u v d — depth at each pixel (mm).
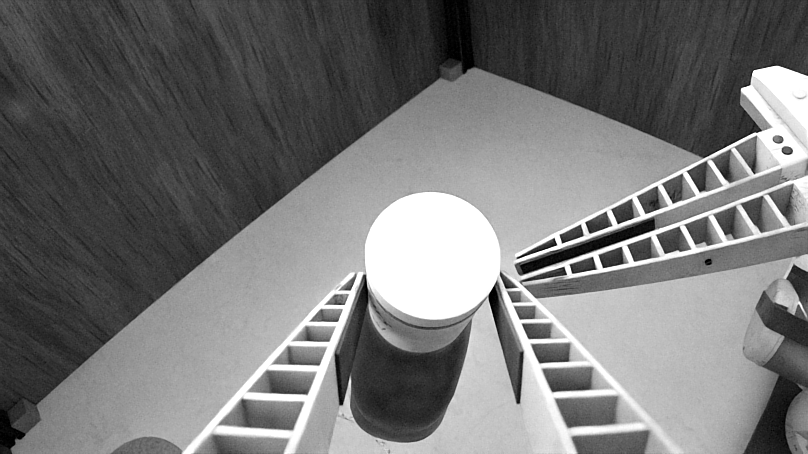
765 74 176
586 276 169
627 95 859
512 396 611
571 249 180
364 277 156
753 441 470
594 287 175
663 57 753
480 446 576
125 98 615
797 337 362
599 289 176
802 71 586
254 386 92
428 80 1079
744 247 149
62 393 711
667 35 721
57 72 530
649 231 168
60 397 706
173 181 734
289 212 898
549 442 80
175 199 751
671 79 769
